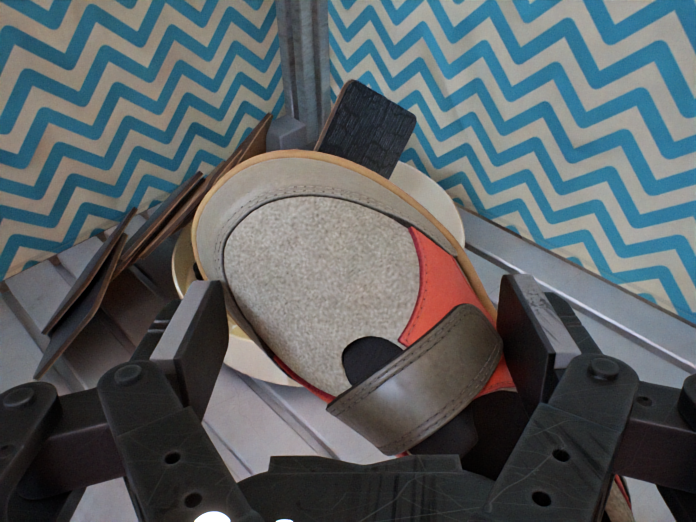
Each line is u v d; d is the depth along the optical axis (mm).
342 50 579
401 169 507
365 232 140
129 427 93
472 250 523
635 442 99
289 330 140
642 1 357
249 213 139
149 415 96
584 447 79
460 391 126
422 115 543
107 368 421
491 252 511
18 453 90
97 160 504
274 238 138
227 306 152
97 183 516
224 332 149
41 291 484
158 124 532
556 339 113
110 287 486
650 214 424
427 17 482
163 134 541
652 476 101
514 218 523
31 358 430
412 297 136
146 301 473
